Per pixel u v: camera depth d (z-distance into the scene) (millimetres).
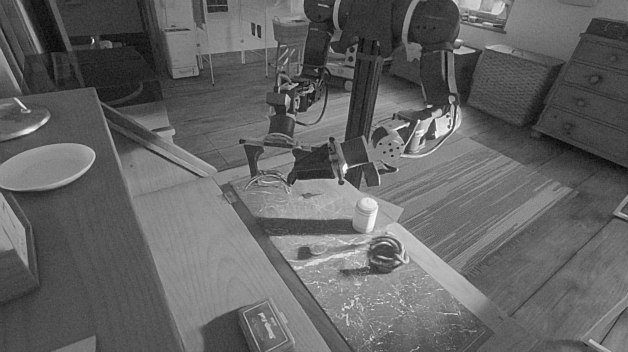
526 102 2989
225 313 573
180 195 826
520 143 2835
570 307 1504
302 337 547
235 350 522
